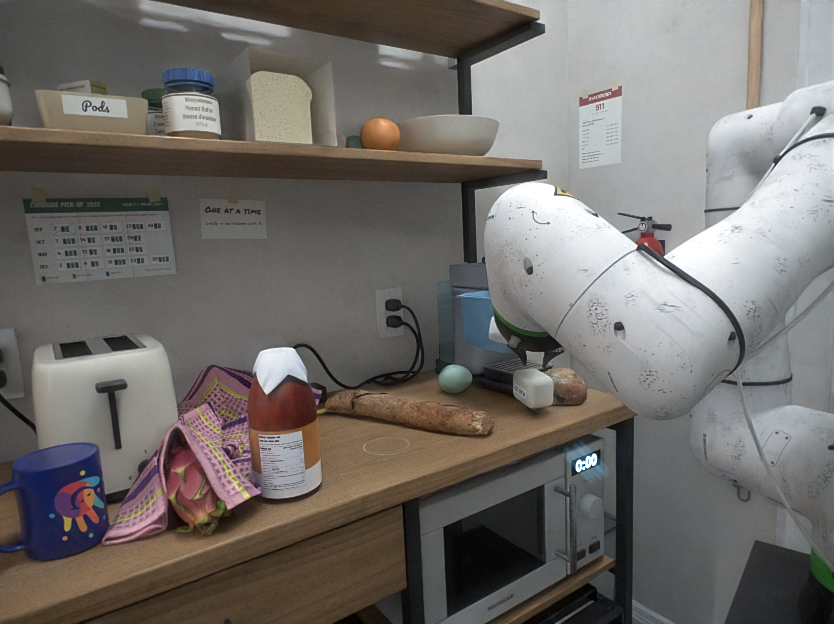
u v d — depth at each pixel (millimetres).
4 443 894
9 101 663
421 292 1350
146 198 981
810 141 514
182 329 1037
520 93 1482
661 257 425
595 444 1040
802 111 626
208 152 754
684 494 1439
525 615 953
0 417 888
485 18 1068
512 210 458
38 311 905
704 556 1414
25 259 889
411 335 1344
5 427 893
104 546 602
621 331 411
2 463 861
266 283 1123
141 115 720
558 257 435
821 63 1075
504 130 1460
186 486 615
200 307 1052
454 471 782
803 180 477
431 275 1363
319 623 685
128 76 950
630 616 1102
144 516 622
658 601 1544
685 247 452
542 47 1514
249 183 1085
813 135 520
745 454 722
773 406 728
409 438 887
